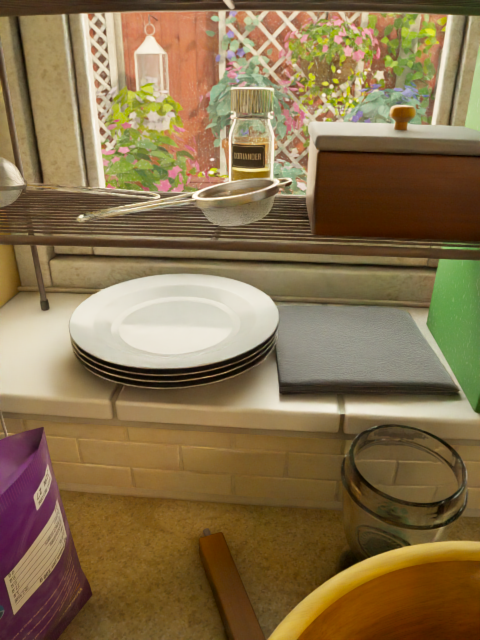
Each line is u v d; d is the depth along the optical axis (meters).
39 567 0.287
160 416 0.414
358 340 0.487
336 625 0.254
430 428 0.397
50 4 0.405
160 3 0.413
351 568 0.262
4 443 0.283
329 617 0.250
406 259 0.575
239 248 0.349
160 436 0.443
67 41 0.498
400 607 0.273
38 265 0.542
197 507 0.463
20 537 0.261
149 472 0.465
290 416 0.403
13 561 0.259
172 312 0.506
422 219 0.350
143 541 0.428
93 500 0.469
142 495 0.474
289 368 0.443
